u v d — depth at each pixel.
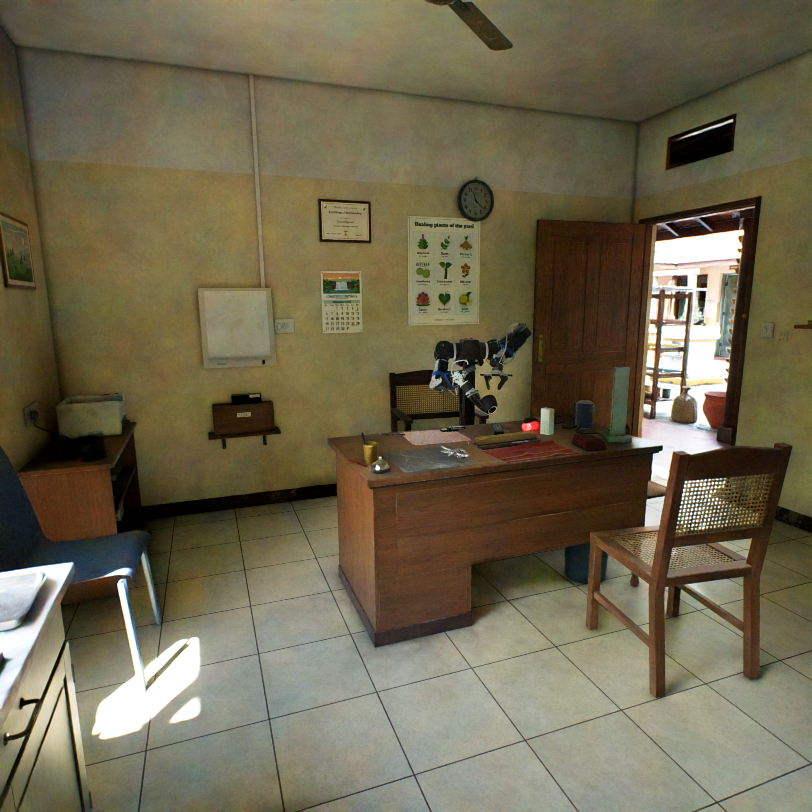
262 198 3.703
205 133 3.522
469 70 3.517
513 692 2.091
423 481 2.295
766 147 3.582
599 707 2.009
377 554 2.301
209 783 1.706
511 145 4.239
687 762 1.767
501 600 2.736
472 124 4.106
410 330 4.221
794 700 2.035
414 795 1.658
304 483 4.147
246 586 2.896
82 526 2.700
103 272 3.464
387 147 3.924
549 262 4.372
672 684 2.126
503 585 2.880
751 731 1.891
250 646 2.388
